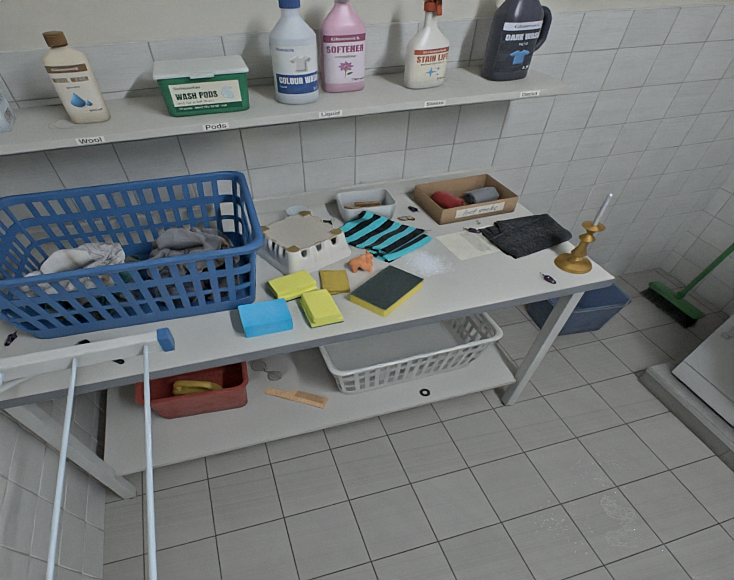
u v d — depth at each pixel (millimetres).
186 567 1356
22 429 1149
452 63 1261
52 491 1203
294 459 1625
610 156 1703
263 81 1165
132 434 1495
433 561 1361
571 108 1485
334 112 1018
